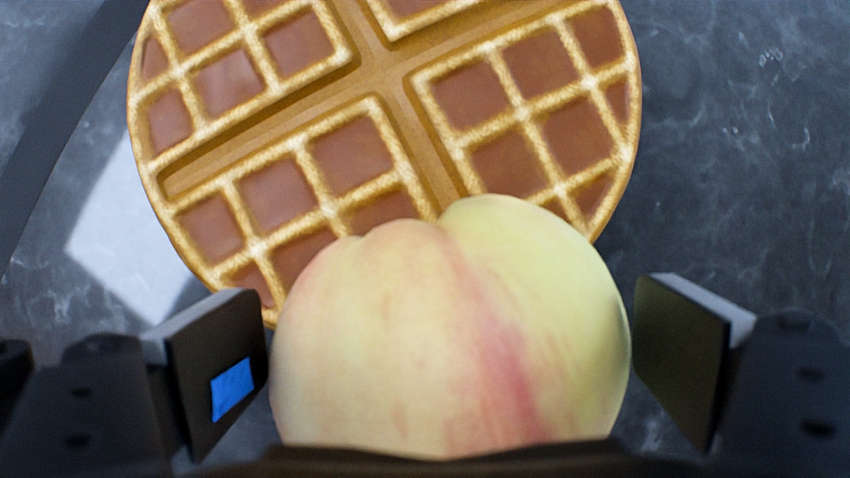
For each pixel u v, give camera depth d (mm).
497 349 76
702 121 231
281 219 151
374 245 92
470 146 152
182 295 222
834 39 233
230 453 226
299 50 150
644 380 92
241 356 92
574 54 152
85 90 217
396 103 154
